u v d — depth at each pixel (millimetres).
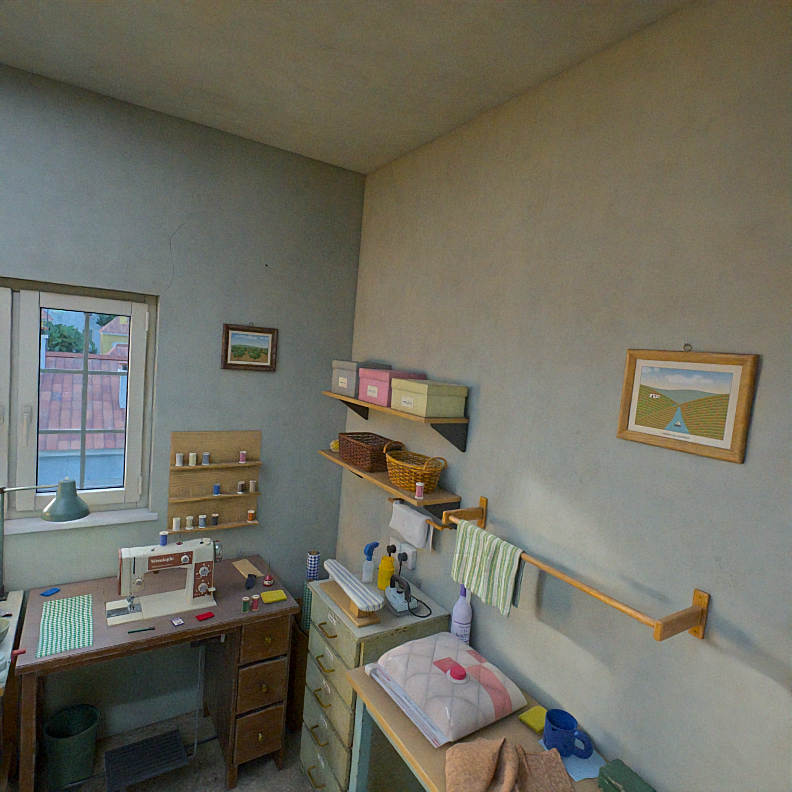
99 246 1997
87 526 2077
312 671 2023
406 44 1462
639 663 1274
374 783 1813
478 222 1837
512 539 1654
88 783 2001
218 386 2313
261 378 2417
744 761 1071
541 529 1552
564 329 1498
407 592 1863
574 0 1228
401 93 1741
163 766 1933
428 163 2114
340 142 2203
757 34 1085
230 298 2294
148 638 1754
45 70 1796
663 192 1253
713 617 1130
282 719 2096
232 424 2369
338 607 1878
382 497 2361
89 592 2018
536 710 1471
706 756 1135
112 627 1796
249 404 2401
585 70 1459
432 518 2027
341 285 2585
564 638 1470
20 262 1870
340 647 1818
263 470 2479
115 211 2012
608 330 1373
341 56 1550
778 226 1044
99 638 1726
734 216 1115
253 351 2374
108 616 1855
